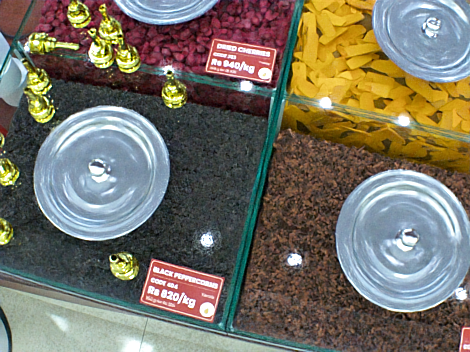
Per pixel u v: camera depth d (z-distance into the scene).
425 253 0.678
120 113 0.733
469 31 0.783
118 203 0.703
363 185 0.698
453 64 0.767
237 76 0.750
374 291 0.656
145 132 0.724
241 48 0.764
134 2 0.800
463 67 0.754
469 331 0.637
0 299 1.536
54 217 0.688
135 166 0.719
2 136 0.716
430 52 0.773
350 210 0.689
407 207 0.698
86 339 1.502
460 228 0.679
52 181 0.711
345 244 0.675
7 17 1.020
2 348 1.428
